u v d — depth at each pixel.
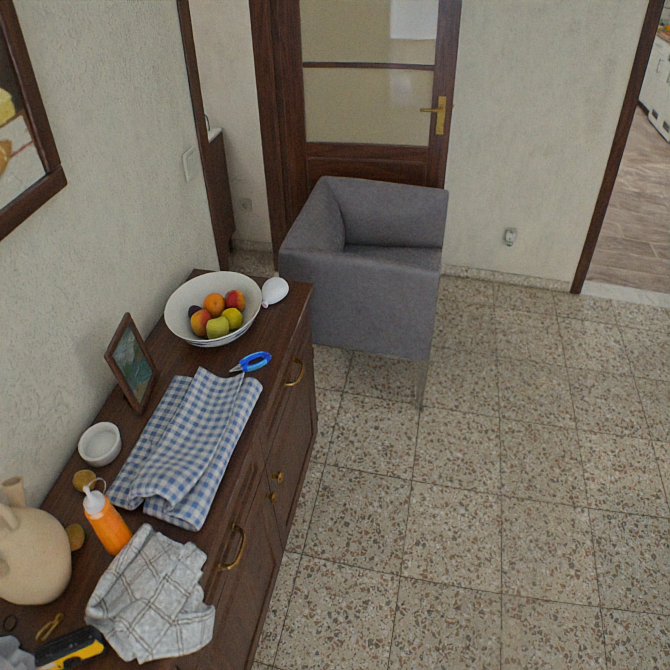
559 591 1.646
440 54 2.151
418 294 1.888
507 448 2.117
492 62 2.249
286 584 1.715
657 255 3.220
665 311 2.771
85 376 1.169
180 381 1.274
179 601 0.852
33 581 0.767
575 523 1.836
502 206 2.699
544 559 1.740
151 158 1.343
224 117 2.760
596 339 2.607
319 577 1.733
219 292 1.501
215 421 1.134
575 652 1.487
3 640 0.779
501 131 2.445
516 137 2.443
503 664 1.482
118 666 0.781
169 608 0.835
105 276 1.208
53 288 1.021
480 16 2.134
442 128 2.366
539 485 1.974
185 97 1.476
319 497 1.976
